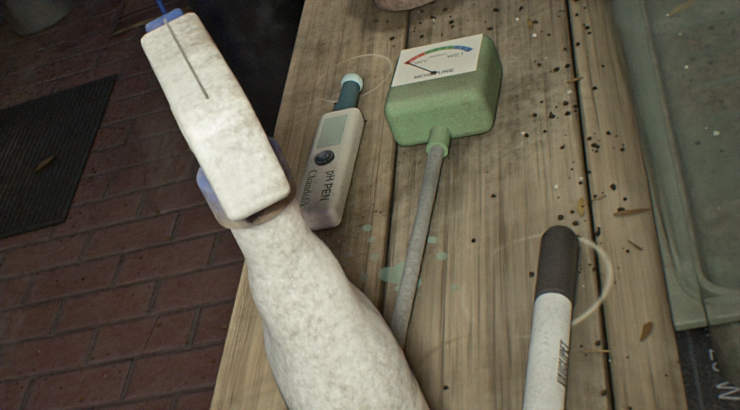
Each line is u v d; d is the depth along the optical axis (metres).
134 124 2.851
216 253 2.287
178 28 0.438
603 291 0.563
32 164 2.885
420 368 0.572
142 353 2.136
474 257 0.619
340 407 0.449
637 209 0.596
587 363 0.532
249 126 0.389
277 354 0.465
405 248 0.647
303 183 0.708
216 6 1.418
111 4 3.506
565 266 0.562
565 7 0.778
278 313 0.449
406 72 0.724
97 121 2.926
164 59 0.425
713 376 0.494
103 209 2.591
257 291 0.454
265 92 1.479
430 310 0.601
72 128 2.949
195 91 0.399
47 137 2.966
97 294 2.341
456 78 0.696
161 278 2.300
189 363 2.060
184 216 2.437
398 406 0.456
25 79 3.327
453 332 0.582
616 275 0.567
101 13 3.482
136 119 2.867
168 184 2.561
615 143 0.645
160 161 2.655
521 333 0.563
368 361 0.449
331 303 0.447
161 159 2.665
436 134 0.693
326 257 0.452
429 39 0.813
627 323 0.541
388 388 0.452
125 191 2.614
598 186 0.623
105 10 3.487
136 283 2.316
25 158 2.925
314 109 0.802
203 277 2.241
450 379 0.558
